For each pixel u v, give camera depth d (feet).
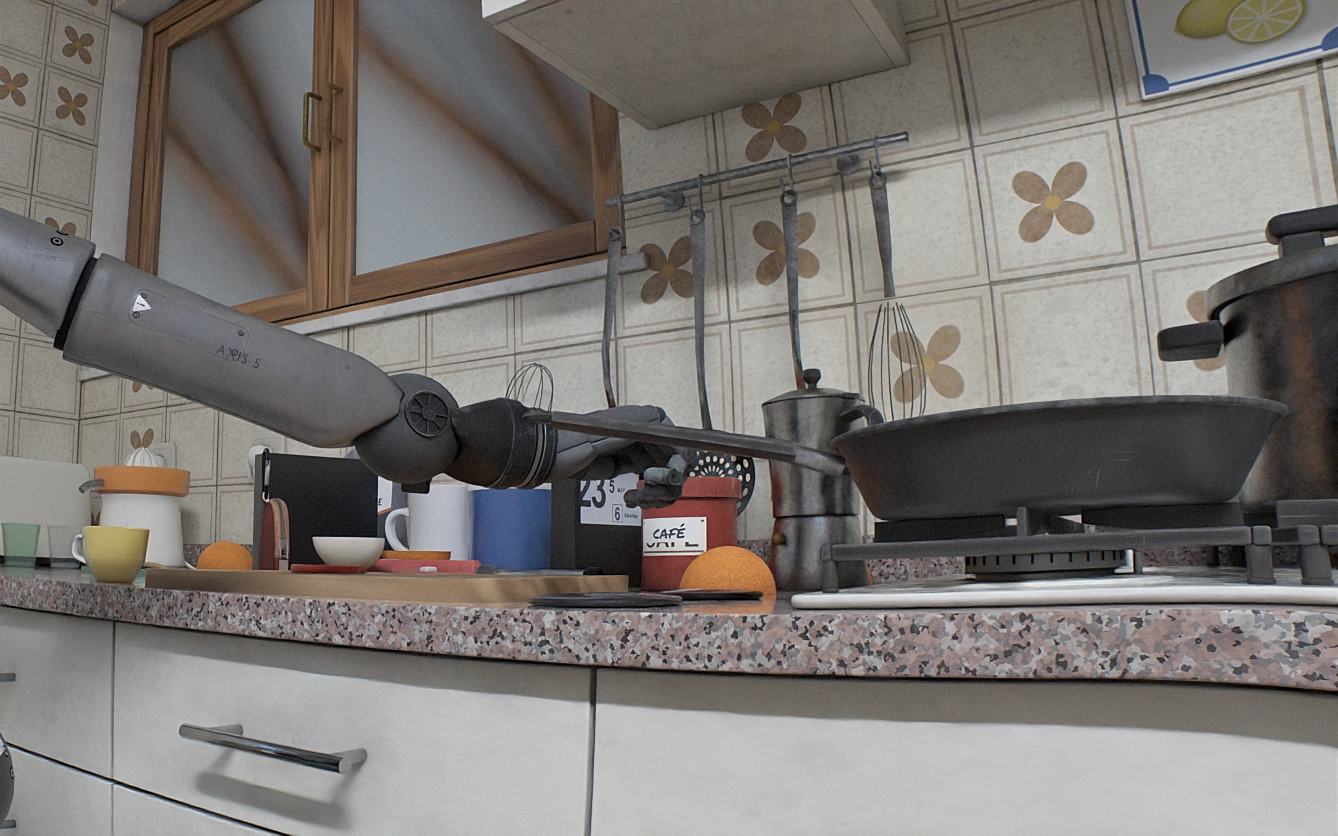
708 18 3.077
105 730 2.936
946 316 3.084
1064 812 1.225
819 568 2.585
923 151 3.178
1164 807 1.138
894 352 3.208
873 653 1.420
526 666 1.953
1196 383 2.491
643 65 3.441
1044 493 1.447
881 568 3.099
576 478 2.490
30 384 6.554
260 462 3.895
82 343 2.089
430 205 5.284
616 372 4.004
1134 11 2.657
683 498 2.905
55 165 6.813
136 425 6.308
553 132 4.774
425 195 5.316
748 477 3.555
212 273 6.530
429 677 2.119
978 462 1.515
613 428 1.960
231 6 6.673
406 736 2.142
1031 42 2.910
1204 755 1.116
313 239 5.813
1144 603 1.267
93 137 7.052
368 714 2.225
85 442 6.711
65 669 3.124
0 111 6.528
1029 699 1.290
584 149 4.639
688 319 3.800
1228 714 1.104
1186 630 1.104
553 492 3.263
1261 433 1.388
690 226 3.606
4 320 6.454
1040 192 2.873
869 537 3.144
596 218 4.497
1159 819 1.139
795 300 3.246
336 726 2.288
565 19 3.163
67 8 6.957
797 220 3.511
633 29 3.194
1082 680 1.256
